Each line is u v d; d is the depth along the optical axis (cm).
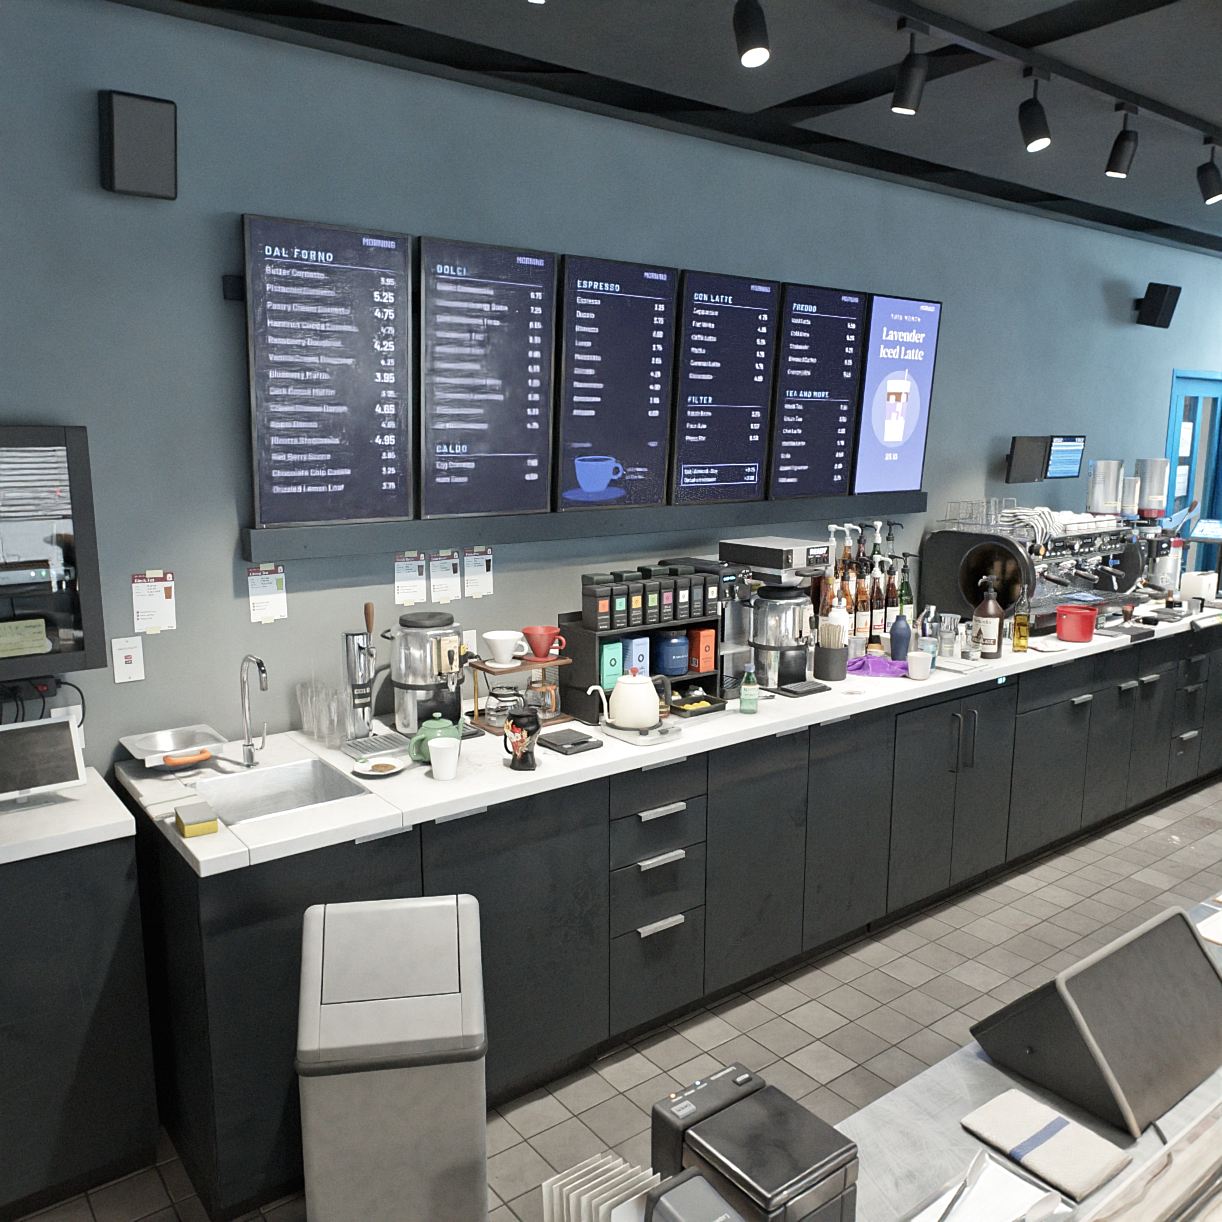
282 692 293.0
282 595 288.8
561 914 270.2
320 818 228.9
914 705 353.7
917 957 351.6
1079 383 527.9
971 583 443.1
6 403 242.1
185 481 269.0
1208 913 211.7
